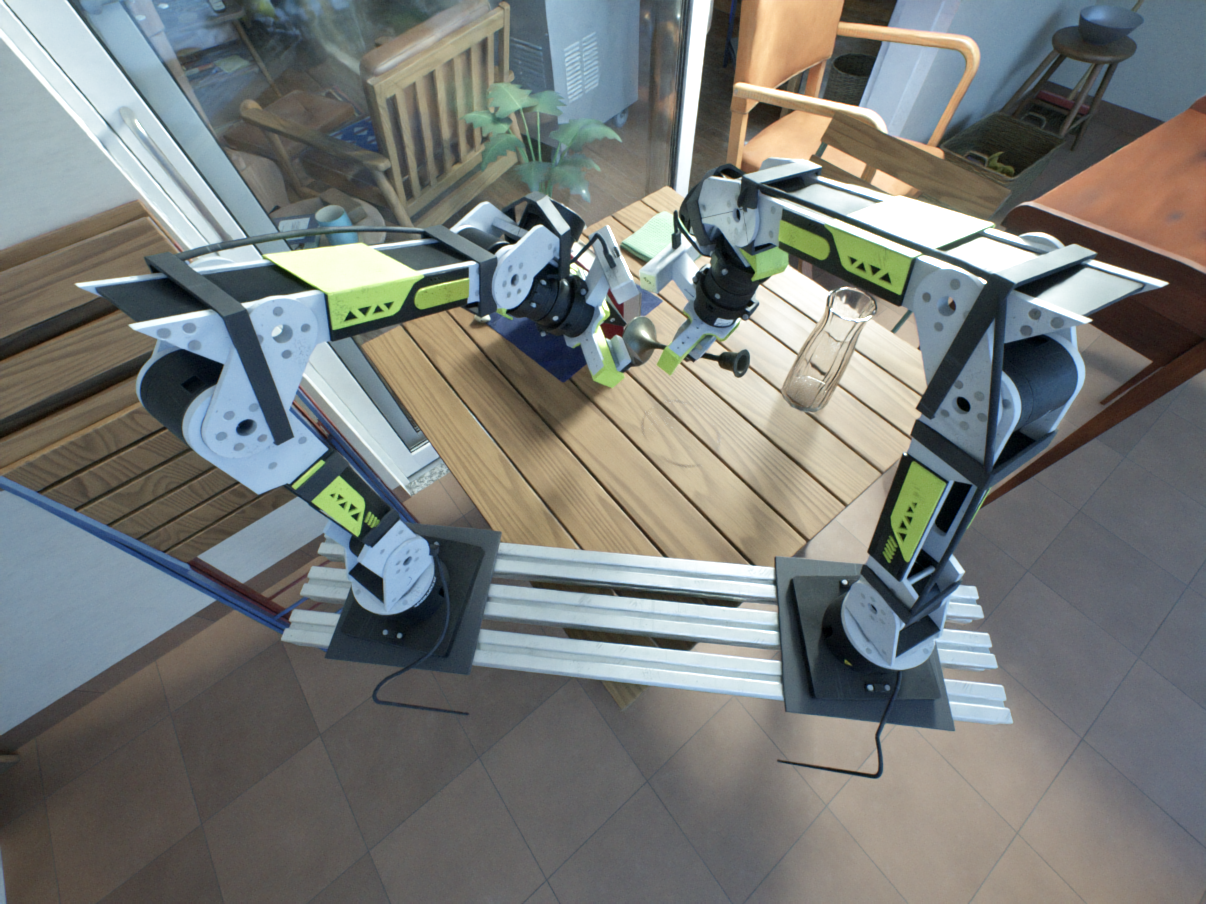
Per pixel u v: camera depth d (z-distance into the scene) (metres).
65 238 0.662
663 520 0.734
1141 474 1.549
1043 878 1.069
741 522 0.728
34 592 1.006
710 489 0.757
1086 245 0.941
